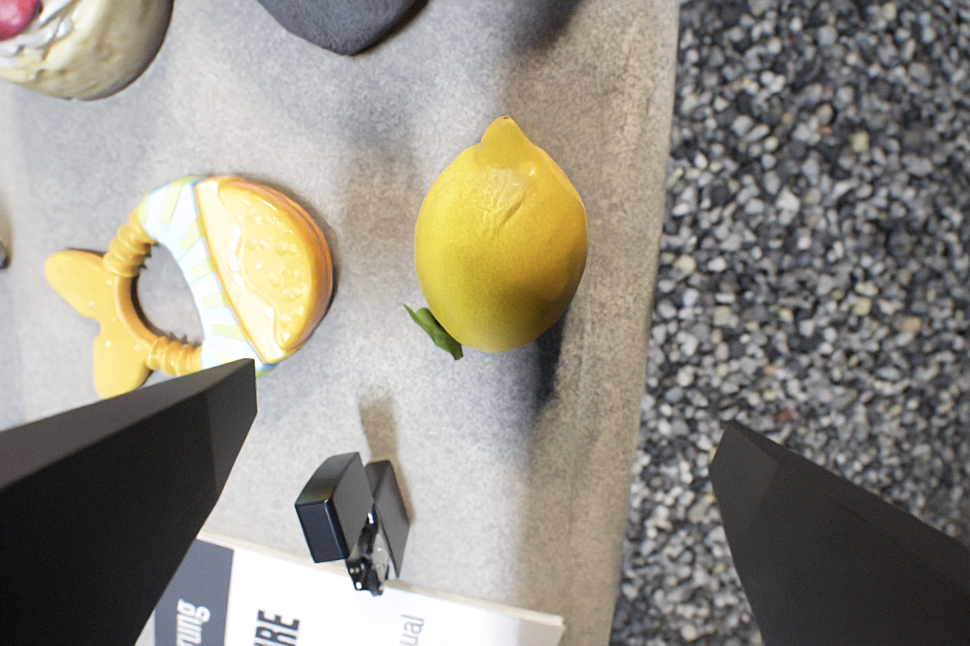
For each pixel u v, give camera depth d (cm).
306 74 18.8
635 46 18.5
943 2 81.2
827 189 91.2
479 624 24.7
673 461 105.2
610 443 22.7
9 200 20.0
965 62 84.0
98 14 14.9
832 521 5.6
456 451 22.9
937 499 109.1
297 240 17.9
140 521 5.3
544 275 14.7
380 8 15.5
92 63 16.2
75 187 19.9
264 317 18.8
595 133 19.3
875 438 104.7
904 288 96.0
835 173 90.0
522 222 14.0
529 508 23.6
